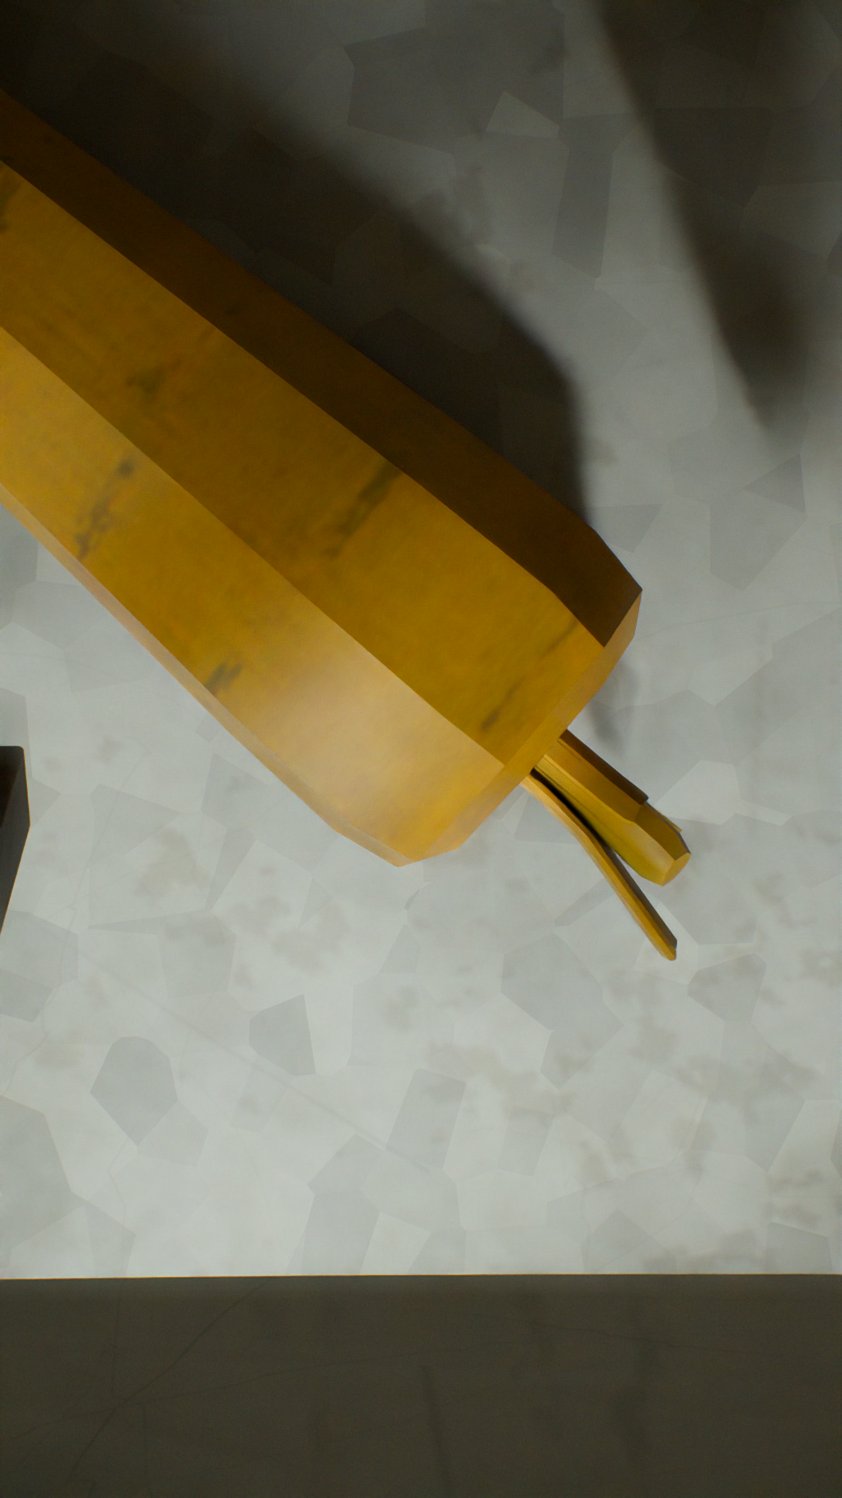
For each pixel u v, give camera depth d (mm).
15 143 218
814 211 235
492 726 212
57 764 246
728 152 234
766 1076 249
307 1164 252
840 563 240
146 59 234
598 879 246
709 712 243
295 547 212
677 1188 251
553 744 224
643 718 243
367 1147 252
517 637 212
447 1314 128
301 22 233
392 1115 251
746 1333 126
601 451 239
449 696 211
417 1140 251
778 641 242
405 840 217
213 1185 253
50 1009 250
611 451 239
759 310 236
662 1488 118
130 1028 250
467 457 220
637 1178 251
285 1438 121
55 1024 251
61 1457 120
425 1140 251
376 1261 254
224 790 246
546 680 213
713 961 247
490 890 247
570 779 225
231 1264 254
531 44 233
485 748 212
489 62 233
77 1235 254
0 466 217
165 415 213
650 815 225
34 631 244
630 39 233
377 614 211
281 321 220
